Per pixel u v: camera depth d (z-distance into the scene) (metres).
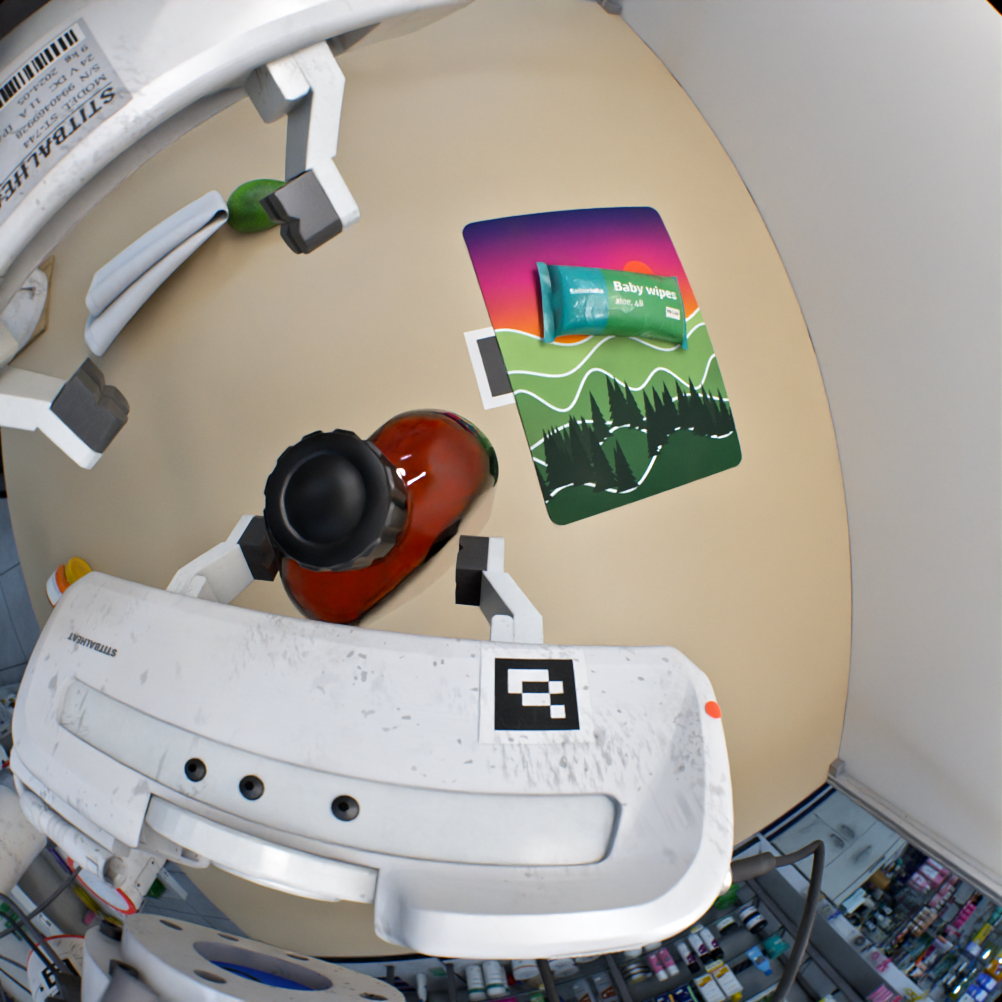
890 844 0.915
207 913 1.149
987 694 0.256
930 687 0.376
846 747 0.576
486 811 0.071
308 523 0.088
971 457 0.288
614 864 0.060
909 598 0.430
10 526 0.959
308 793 0.069
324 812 0.066
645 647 0.102
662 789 0.071
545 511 0.477
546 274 0.443
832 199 0.355
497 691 0.090
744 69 0.331
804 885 1.036
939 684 0.357
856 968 0.446
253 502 0.432
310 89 0.052
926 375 0.331
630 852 0.061
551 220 0.455
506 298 0.454
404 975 1.177
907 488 0.412
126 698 0.072
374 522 0.089
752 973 0.825
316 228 0.074
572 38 0.438
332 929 0.473
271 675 0.086
